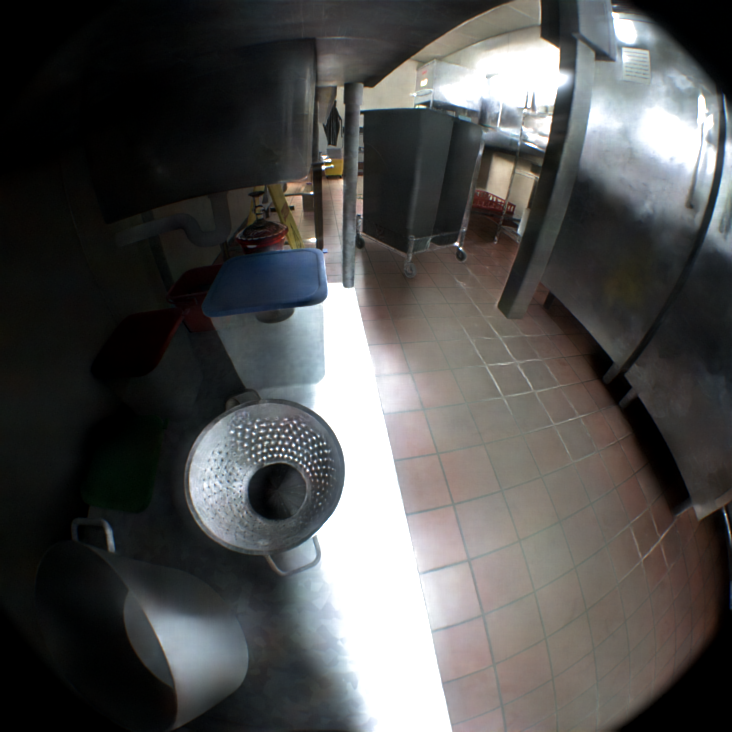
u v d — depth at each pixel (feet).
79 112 0.348
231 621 0.783
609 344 2.727
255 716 0.407
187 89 0.613
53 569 0.324
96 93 0.305
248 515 1.207
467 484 2.166
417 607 0.984
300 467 1.456
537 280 0.623
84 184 1.014
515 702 0.642
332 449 1.277
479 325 3.802
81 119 0.417
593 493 1.980
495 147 6.790
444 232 4.719
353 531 1.278
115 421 1.231
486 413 2.714
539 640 1.070
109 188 0.814
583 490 2.022
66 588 0.344
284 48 0.593
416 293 4.298
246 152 0.958
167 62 0.412
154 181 0.907
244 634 0.797
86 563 0.519
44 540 0.527
